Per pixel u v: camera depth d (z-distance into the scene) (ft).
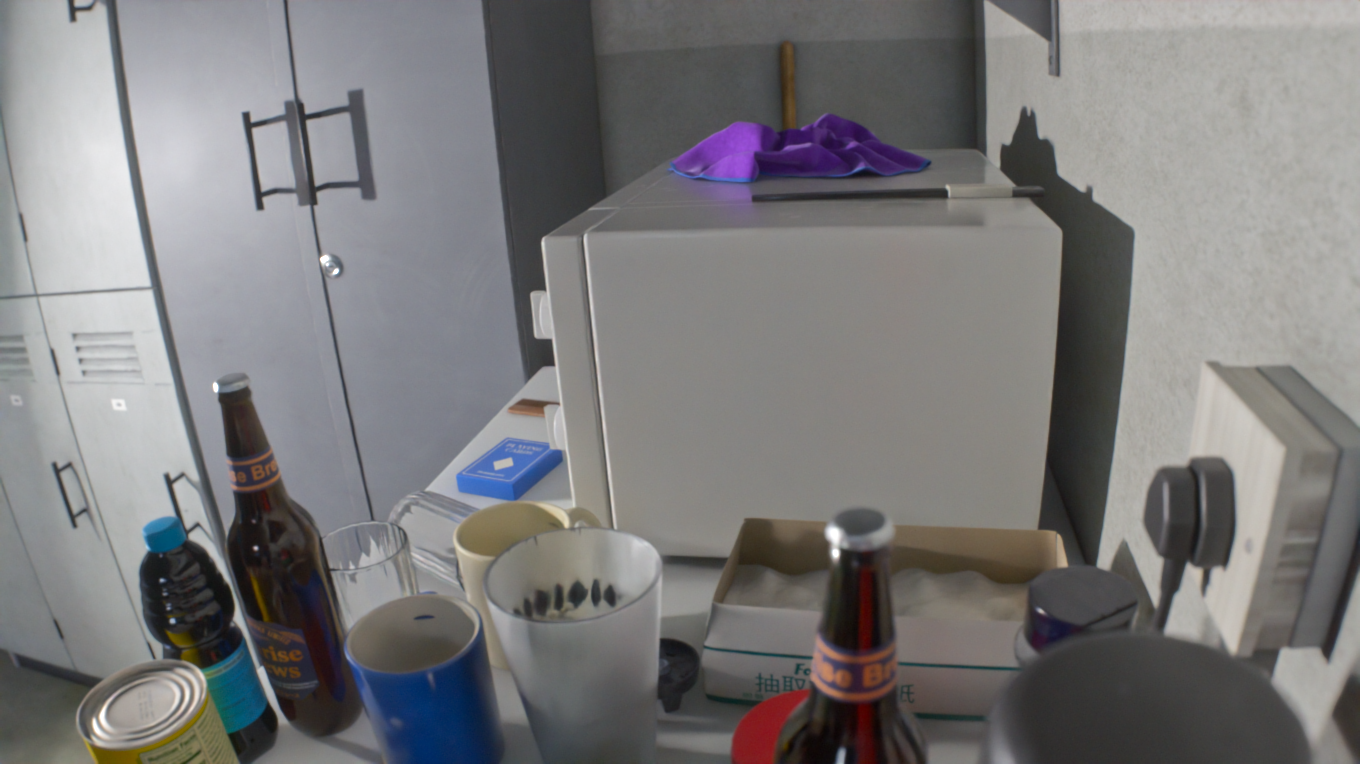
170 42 3.630
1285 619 0.899
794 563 2.067
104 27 3.669
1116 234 1.929
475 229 3.656
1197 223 1.400
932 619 1.618
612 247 2.019
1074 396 2.380
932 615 1.815
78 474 4.728
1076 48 2.202
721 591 1.931
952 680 1.632
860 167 2.558
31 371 4.568
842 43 4.478
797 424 2.080
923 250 1.881
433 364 3.921
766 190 2.442
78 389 4.485
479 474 2.759
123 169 3.916
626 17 4.649
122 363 4.351
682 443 2.156
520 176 3.758
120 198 3.978
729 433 2.122
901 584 1.962
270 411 4.214
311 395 4.124
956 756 1.574
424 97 3.498
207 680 1.536
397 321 3.883
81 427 4.583
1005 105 3.472
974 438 2.004
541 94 3.975
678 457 2.172
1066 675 0.551
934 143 4.563
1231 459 0.975
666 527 2.249
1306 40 0.937
